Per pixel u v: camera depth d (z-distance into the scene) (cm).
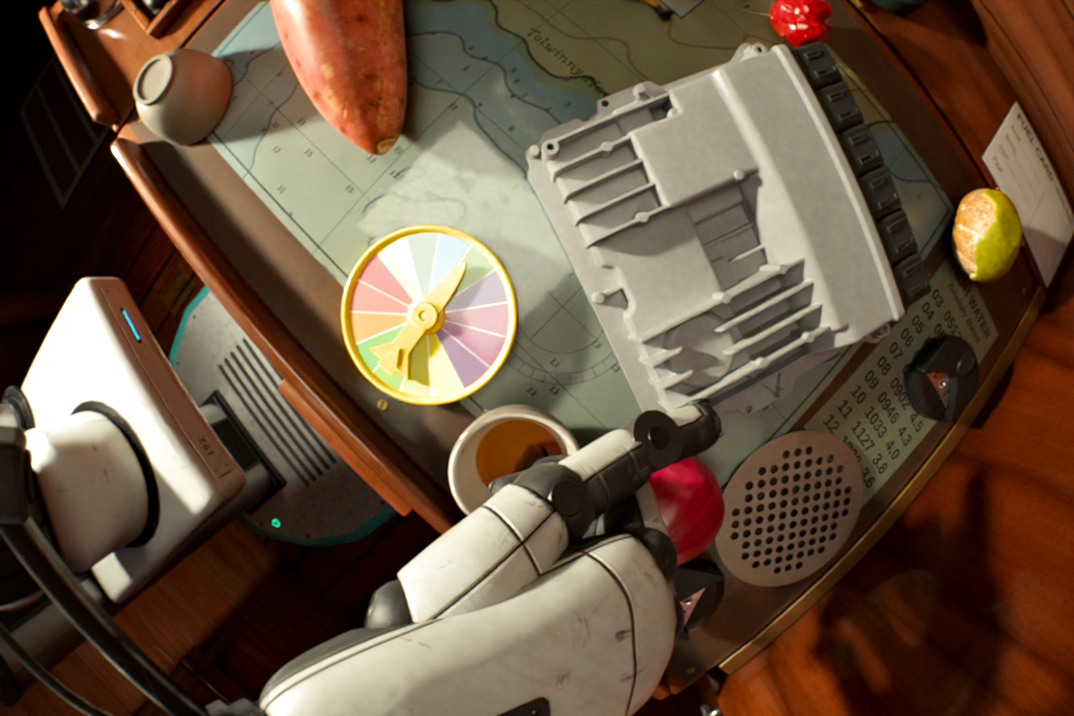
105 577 42.3
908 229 27.3
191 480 40.8
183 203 31.4
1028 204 31.1
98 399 39.9
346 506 96.3
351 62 24.3
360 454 30.4
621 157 28.9
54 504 29.6
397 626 13.0
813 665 29.9
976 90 30.2
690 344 29.4
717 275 30.3
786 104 26.6
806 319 29.6
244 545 117.8
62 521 30.1
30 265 115.9
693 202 29.8
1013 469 26.4
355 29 23.7
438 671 11.6
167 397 43.0
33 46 105.5
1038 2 20.0
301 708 10.3
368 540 124.7
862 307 27.9
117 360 39.6
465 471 28.7
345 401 32.0
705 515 26.5
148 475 40.6
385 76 25.7
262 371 93.4
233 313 29.5
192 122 28.2
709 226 30.6
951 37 29.6
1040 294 32.2
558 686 13.1
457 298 30.7
